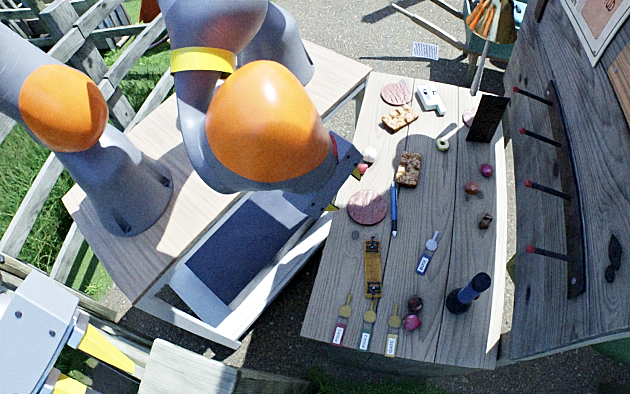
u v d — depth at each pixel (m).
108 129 0.707
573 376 1.259
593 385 1.220
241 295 1.426
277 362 1.475
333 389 1.396
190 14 0.339
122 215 0.780
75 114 0.503
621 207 0.295
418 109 0.942
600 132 0.355
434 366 0.786
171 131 0.991
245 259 1.472
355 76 1.045
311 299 0.704
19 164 2.019
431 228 0.762
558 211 0.468
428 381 1.372
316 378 1.427
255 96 0.321
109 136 0.701
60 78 0.469
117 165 0.699
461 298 0.608
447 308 0.666
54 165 1.250
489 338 0.625
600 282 0.310
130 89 2.482
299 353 1.490
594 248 0.340
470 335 0.634
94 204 0.749
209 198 0.860
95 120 0.547
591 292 0.325
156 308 0.825
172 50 0.371
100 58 1.412
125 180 0.728
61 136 0.505
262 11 0.392
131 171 0.739
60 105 0.476
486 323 0.642
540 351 0.418
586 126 0.396
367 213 0.783
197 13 0.338
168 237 0.813
